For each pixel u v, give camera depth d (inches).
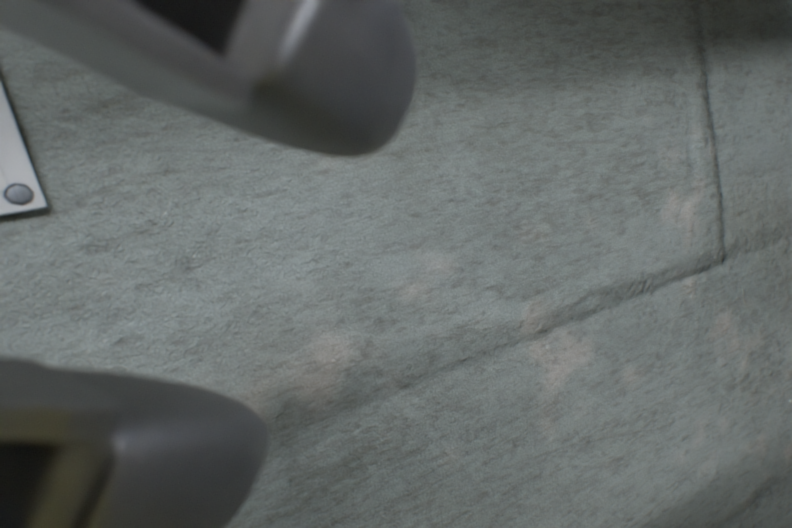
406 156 10.29
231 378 9.10
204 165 8.67
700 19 13.95
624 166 12.94
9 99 7.46
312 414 9.82
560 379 12.62
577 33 12.00
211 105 2.25
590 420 13.19
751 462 16.59
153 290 8.46
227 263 8.93
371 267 10.12
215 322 8.91
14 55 7.46
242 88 2.12
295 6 2.19
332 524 10.16
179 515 2.47
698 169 14.25
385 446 10.57
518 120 11.43
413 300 10.58
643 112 13.11
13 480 2.05
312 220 9.54
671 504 14.89
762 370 16.53
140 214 8.30
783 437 17.35
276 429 9.52
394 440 10.65
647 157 13.28
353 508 10.35
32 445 2.05
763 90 15.50
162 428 2.39
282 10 2.15
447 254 10.85
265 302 9.27
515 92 11.34
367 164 9.94
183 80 1.99
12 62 7.45
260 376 9.32
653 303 13.93
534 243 11.85
